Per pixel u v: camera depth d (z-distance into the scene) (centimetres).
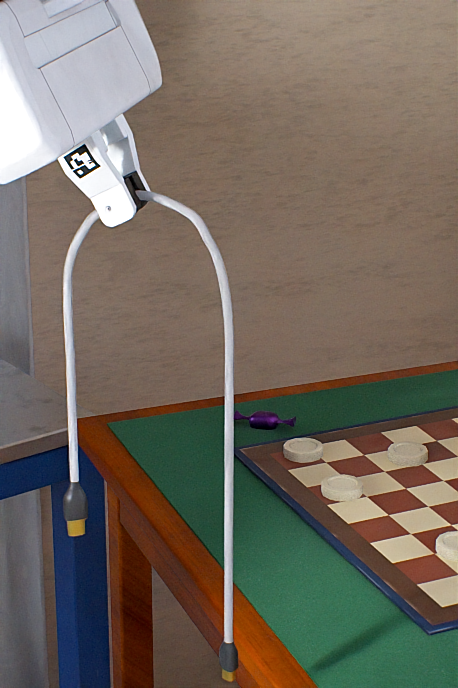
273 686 103.8
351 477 126.9
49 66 81.5
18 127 78.0
